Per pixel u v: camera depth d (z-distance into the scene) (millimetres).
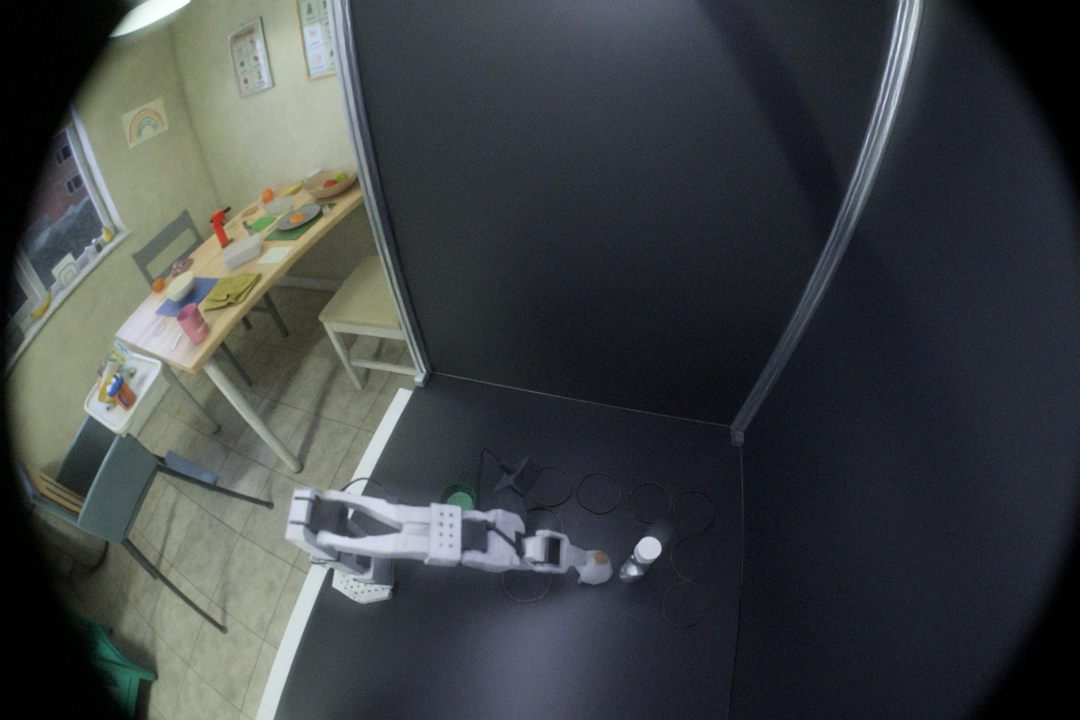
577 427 660
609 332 565
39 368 723
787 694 259
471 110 365
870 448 275
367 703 352
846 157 299
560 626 447
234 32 981
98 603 740
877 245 293
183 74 1120
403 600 459
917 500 197
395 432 644
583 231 455
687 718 352
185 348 853
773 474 477
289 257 1146
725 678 385
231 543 1151
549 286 528
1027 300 113
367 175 425
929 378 210
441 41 307
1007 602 85
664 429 657
